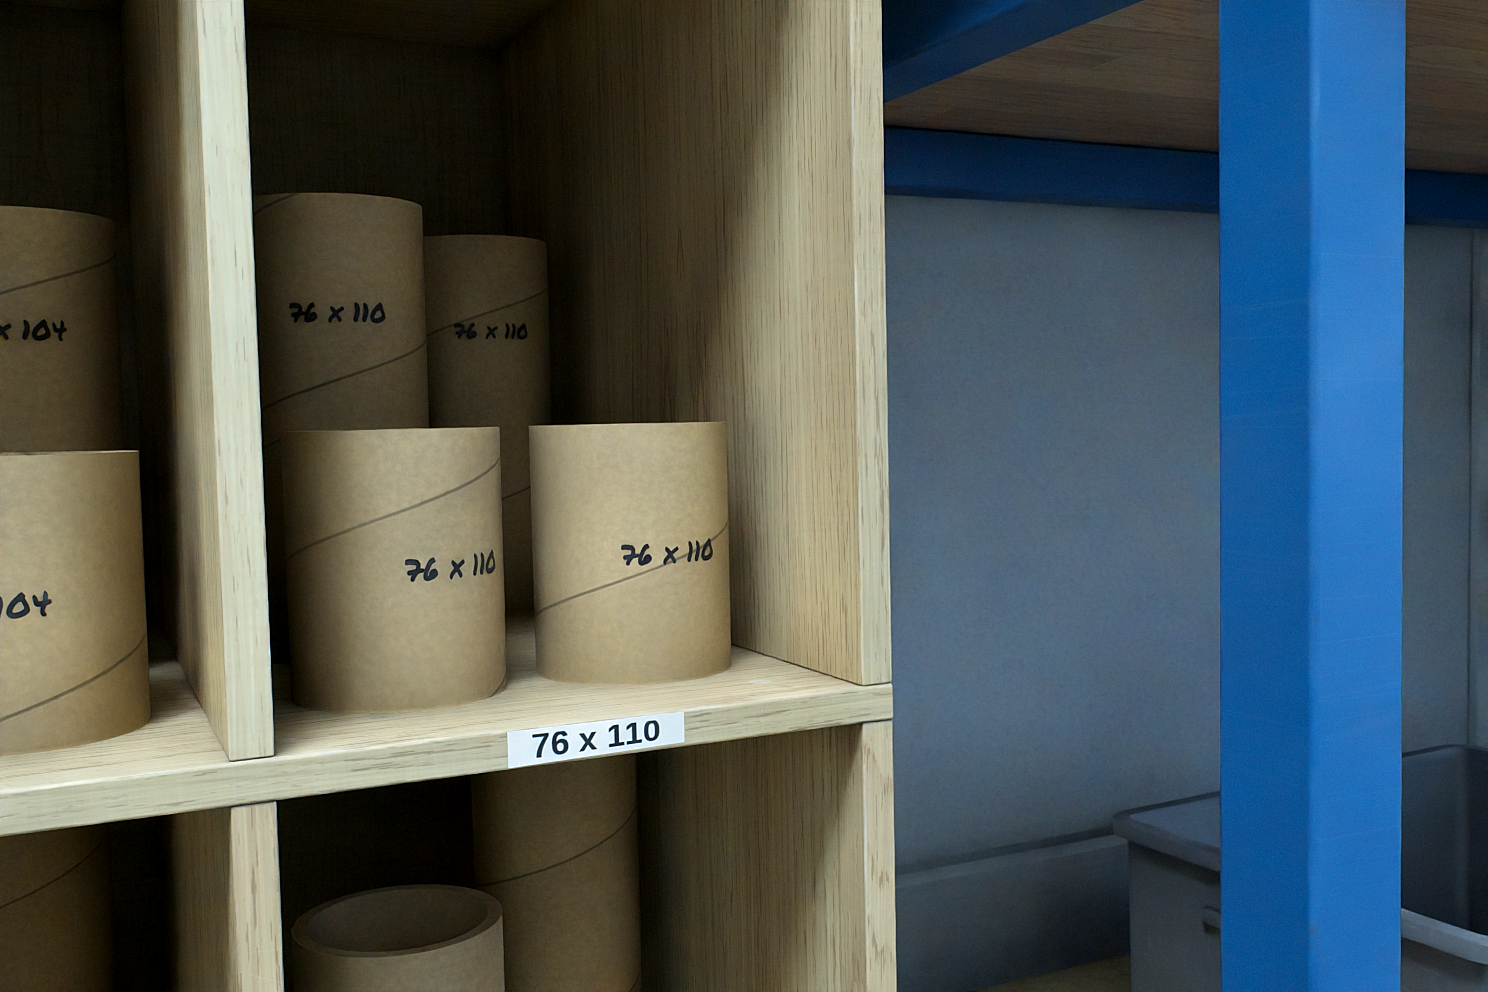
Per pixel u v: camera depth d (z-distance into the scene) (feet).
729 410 2.241
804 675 1.995
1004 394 3.986
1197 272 4.279
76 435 2.013
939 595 3.919
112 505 1.688
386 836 3.242
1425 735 4.811
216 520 1.553
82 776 1.503
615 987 2.418
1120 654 4.210
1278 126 1.582
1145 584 4.241
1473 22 2.667
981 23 2.077
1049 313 4.043
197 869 2.040
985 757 4.010
